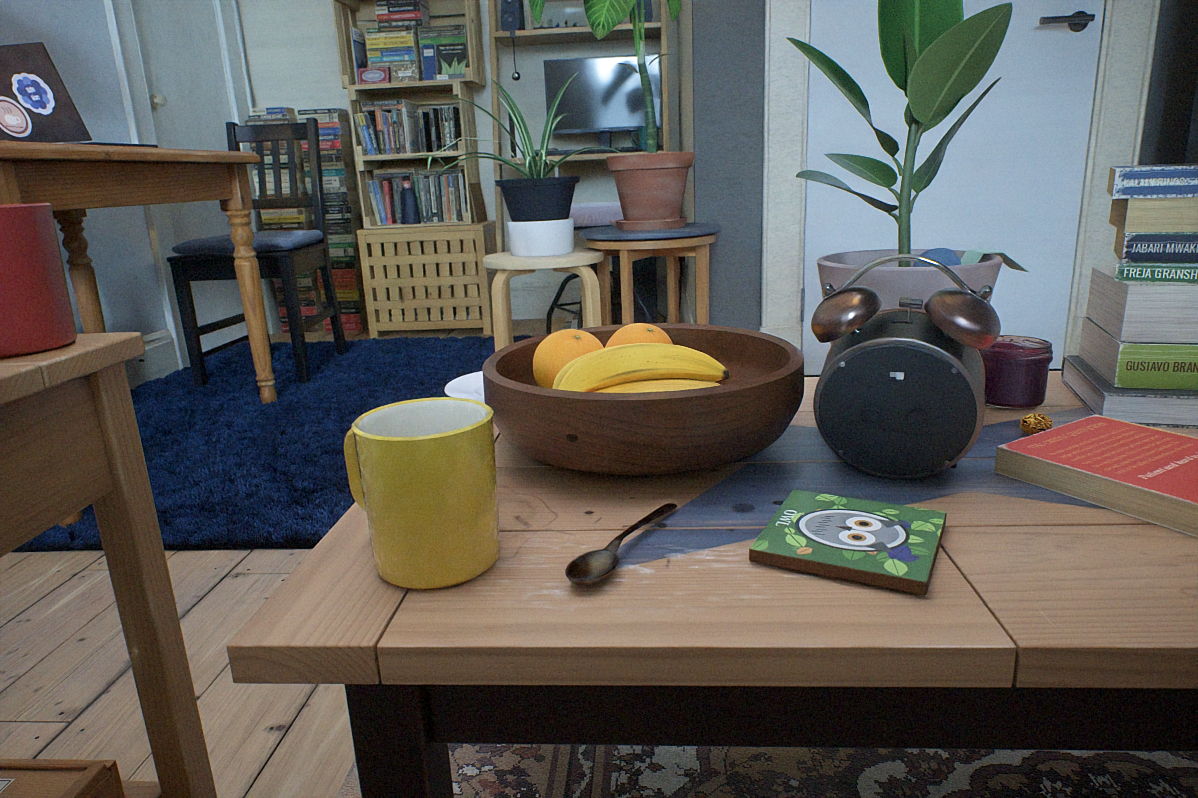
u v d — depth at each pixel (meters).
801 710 0.448
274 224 3.514
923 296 0.638
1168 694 0.429
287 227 3.511
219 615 1.252
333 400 2.372
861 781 0.846
